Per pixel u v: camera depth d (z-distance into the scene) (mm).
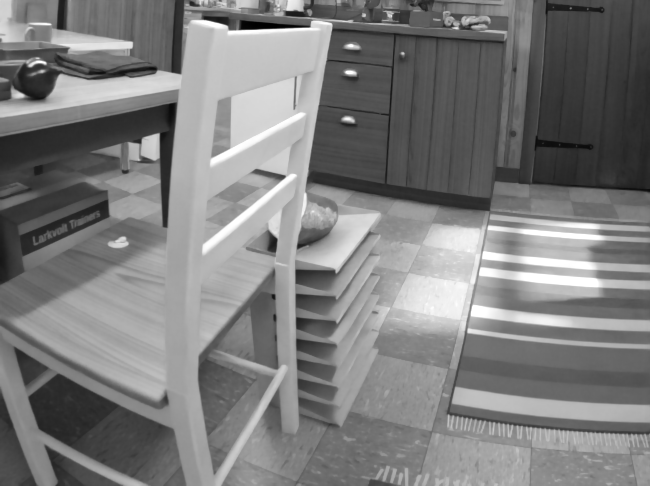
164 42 3063
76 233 916
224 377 869
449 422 804
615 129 2403
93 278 594
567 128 2470
